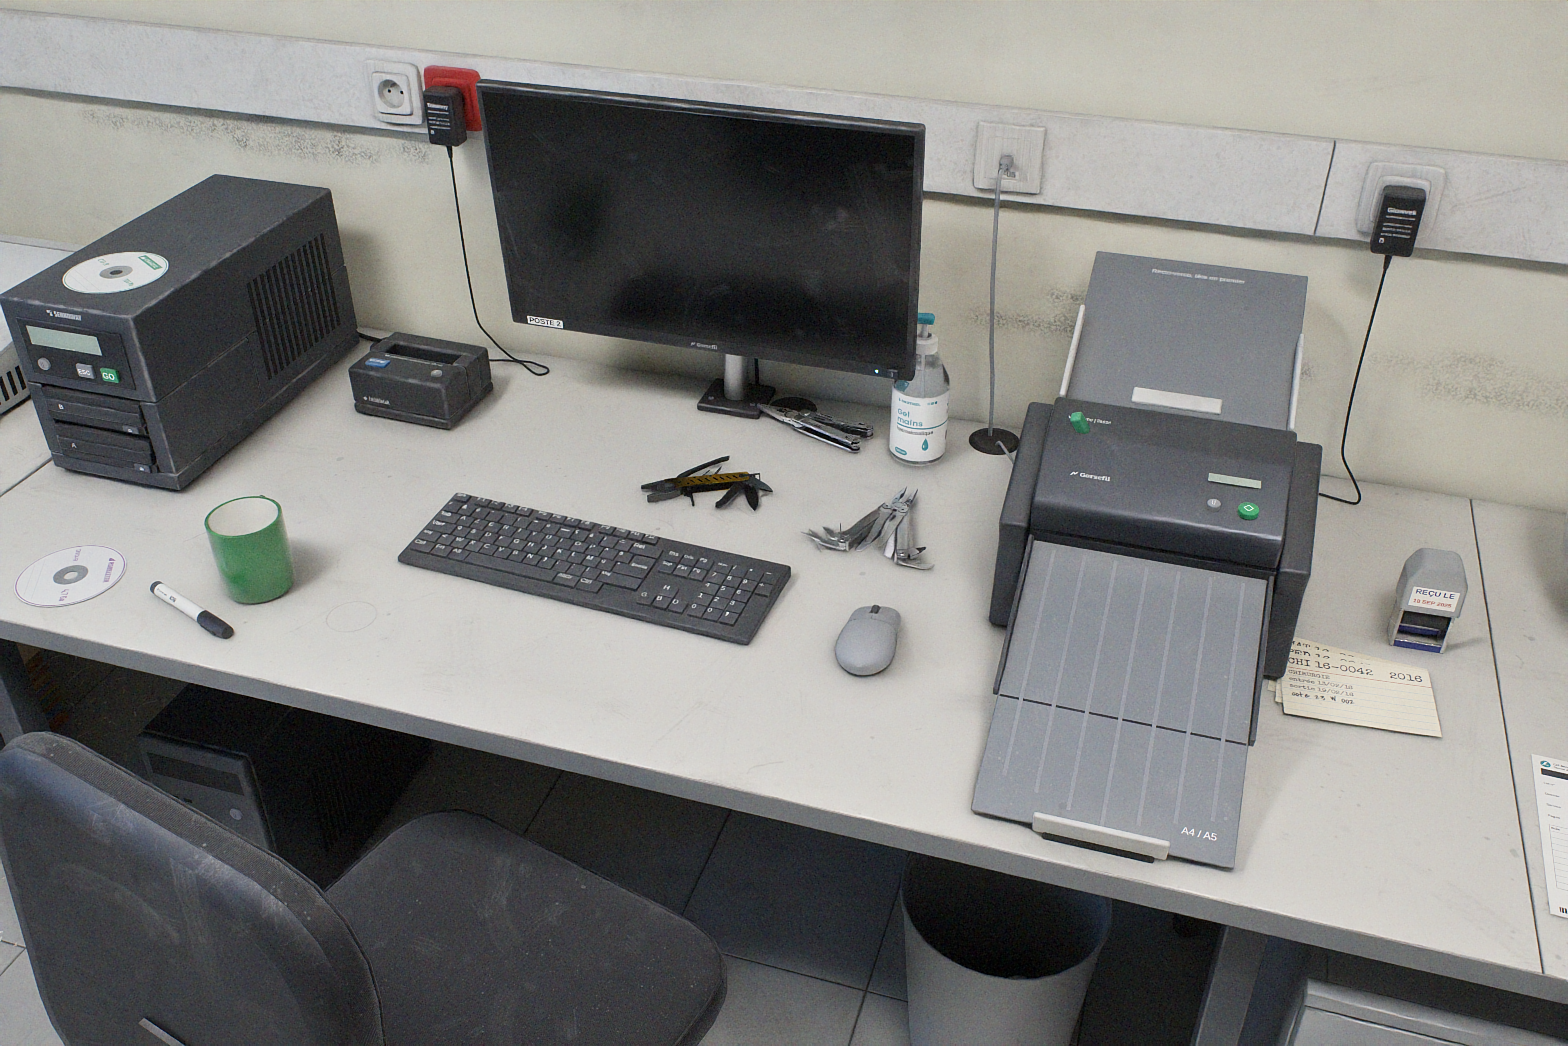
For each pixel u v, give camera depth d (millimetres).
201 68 1979
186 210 1886
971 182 1728
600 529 1668
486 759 2434
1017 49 1646
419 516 1731
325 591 1607
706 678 1482
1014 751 1341
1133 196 1677
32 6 2034
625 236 1726
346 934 994
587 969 1505
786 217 1642
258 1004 1029
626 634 1542
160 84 2014
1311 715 1427
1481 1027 1294
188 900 1022
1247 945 1356
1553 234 1558
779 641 1532
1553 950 1193
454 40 1860
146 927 1079
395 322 2145
